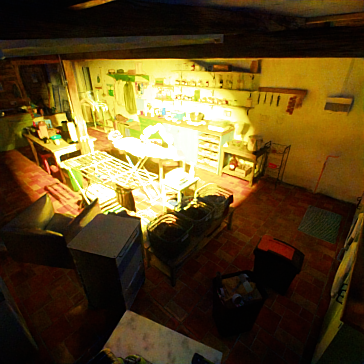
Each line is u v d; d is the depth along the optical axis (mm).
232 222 3256
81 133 3704
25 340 1673
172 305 2173
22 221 2255
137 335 1158
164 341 1132
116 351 1096
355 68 2969
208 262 2625
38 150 5926
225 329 1832
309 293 2268
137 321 1220
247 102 3965
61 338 1927
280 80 3613
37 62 6129
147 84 5605
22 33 633
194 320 2047
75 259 1772
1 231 2097
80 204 3419
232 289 1803
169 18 991
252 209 3528
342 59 3020
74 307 2166
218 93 4429
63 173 4006
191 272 2505
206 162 4635
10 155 5637
